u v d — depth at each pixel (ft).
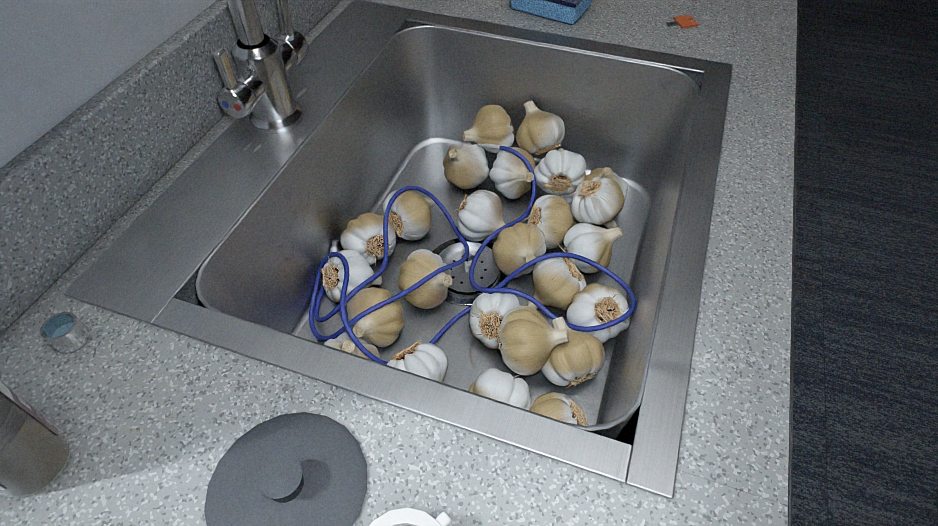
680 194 1.903
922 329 5.089
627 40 2.502
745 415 1.422
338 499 1.291
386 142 2.678
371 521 1.276
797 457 4.388
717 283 1.677
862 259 5.589
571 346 1.970
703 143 2.053
